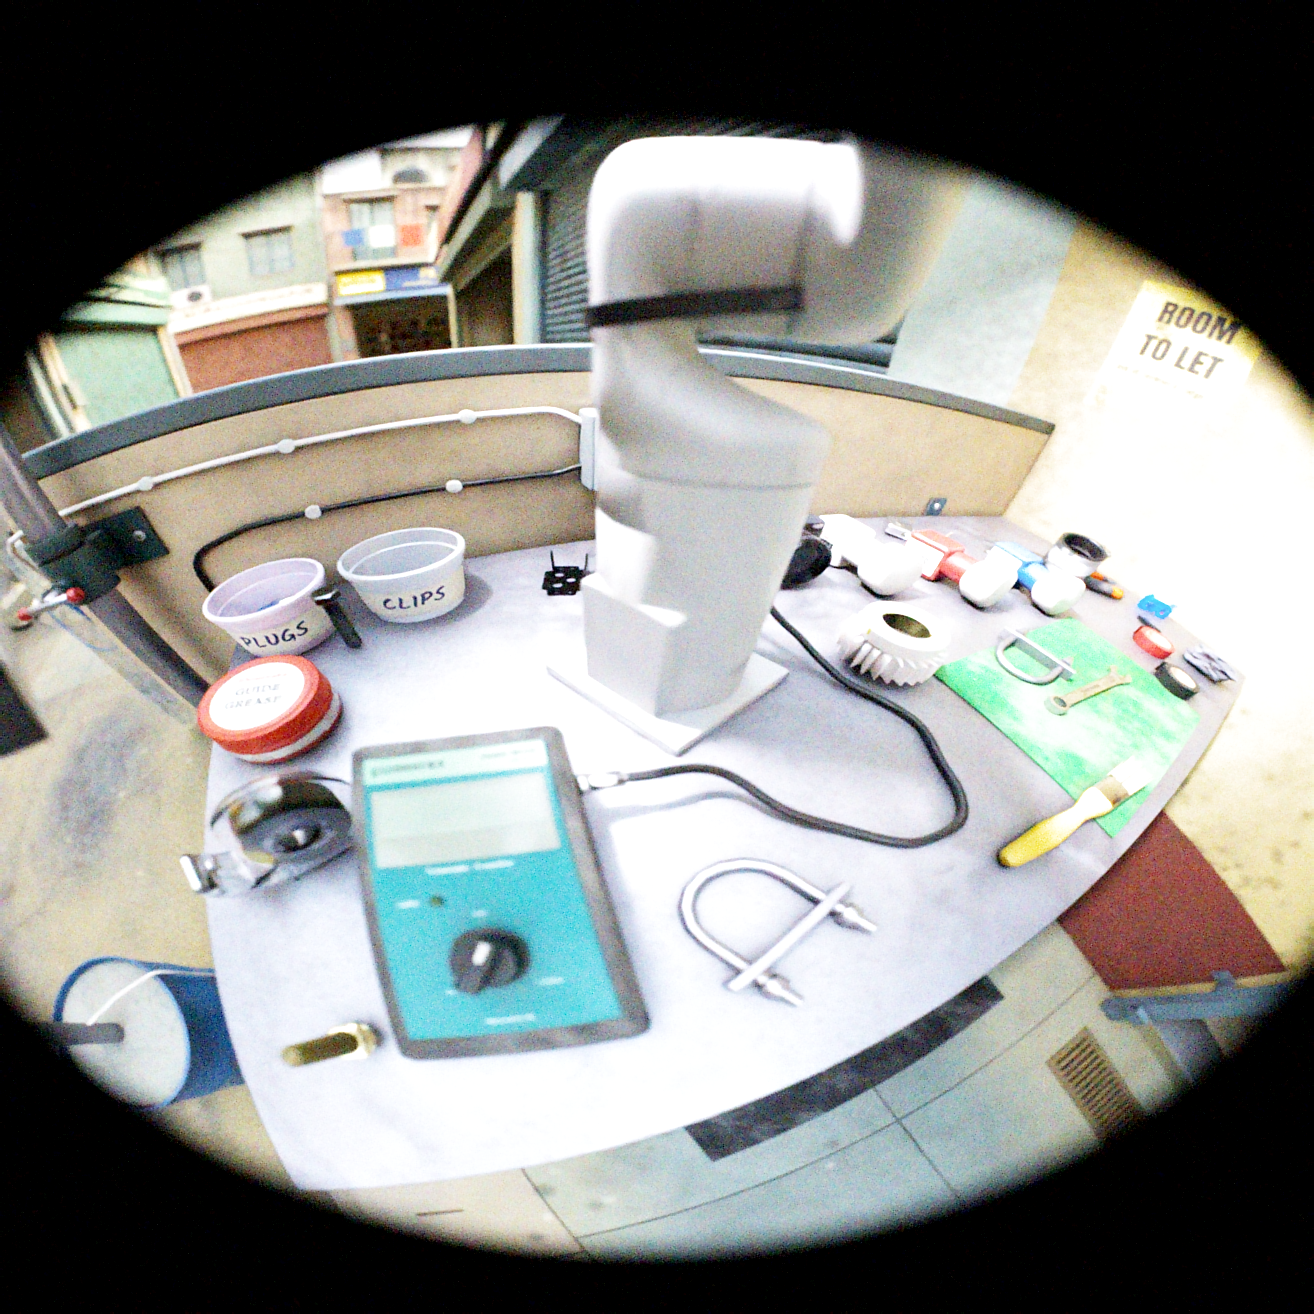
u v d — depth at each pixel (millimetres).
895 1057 591
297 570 325
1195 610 456
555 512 426
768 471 146
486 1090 125
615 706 283
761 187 56
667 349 120
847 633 331
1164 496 430
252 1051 117
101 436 177
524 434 341
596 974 143
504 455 352
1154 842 579
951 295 502
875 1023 154
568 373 302
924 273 72
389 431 292
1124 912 630
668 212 67
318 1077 115
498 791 183
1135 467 447
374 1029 140
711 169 53
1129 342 328
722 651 238
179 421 204
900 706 301
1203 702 341
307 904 181
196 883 142
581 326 1960
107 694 1135
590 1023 132
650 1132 114
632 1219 326
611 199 65
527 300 2255
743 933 192
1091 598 485
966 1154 385
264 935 164
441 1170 89
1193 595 452
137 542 256
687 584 194
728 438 133
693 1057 144
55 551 178
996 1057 561
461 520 394
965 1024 630
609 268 86
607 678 283
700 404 127
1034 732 294
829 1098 533
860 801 250
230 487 269
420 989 131
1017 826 236
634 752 269
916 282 75
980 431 496
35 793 803
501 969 129
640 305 96
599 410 139
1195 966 454
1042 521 640
